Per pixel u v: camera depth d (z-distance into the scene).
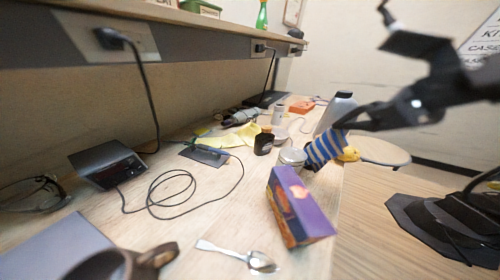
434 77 0.140
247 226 0.267
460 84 0.132
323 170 0.393
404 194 0.481
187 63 0.562
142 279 0.171
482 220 0.314
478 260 0.326
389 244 0.362
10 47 0.154
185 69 0.566
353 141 0.915
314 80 1.481
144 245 0.243
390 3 0.947
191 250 0.235
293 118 0.720
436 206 0.381
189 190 0.341
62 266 0.215
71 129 0.380
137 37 0.230
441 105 0.143
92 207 0.306
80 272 0.167
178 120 0.647
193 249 0.236
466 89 0.128
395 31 0.144
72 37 0.180
